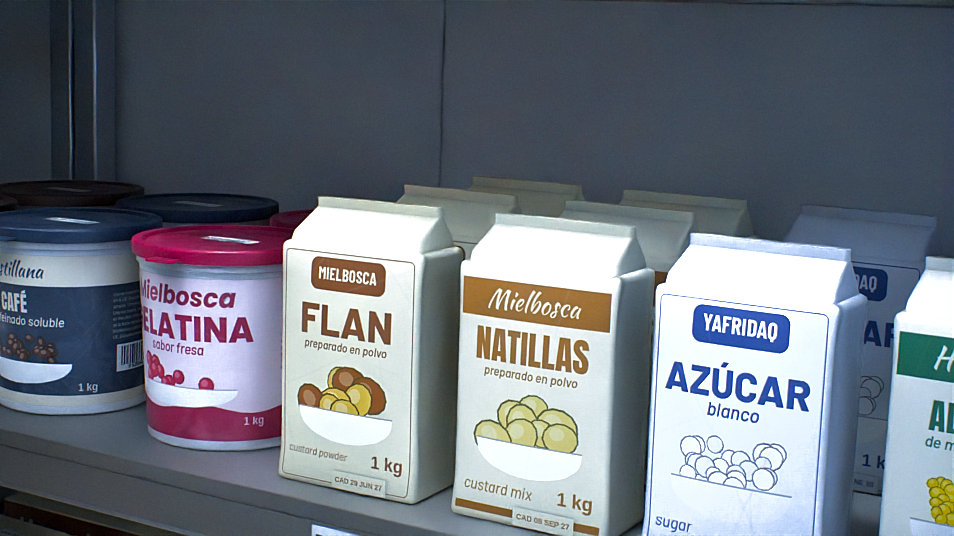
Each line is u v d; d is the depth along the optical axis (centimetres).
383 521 88.1
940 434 73.0
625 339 83.7
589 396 83.4
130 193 130.2
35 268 106.3
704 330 79.0
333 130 136.9
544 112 125.3
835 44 111.8
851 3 107.6
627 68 120.9
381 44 133.0
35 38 155.5
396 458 90.7
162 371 100.9
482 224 97.7
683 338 79.8
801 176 114.4
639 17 119.8
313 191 138.9
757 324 77.4
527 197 108.0
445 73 129.9
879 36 110.0
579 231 86.0
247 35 140.8
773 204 115.9
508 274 85.4
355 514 89.1
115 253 107.8
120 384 110.0
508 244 86.6
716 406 78.9
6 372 109.2
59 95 149.1
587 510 84.4
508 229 88.0
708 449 79.5
